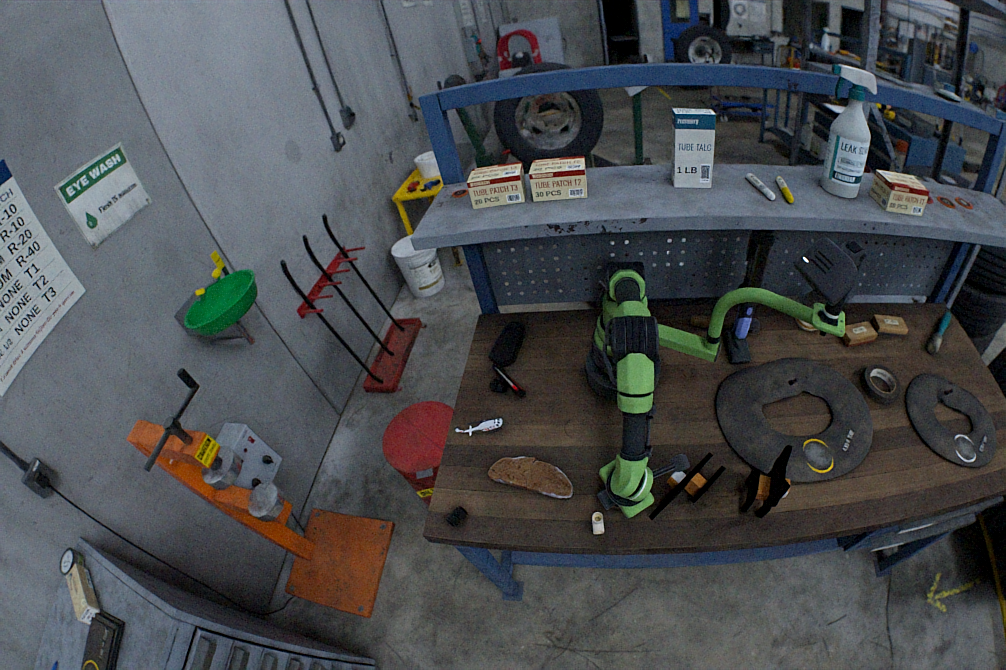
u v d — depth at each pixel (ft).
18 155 1.624
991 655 1.785
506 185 2.424
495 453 2.852
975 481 1.654
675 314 3.478
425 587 4.761
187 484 3.372
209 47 3.632
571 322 3.653
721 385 2.824
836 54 8.296
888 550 3.555
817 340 2.932
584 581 4.497
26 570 1.582
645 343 1.656
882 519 1.817
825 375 2.635
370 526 5.411
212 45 3.669
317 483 6.191
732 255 3.186
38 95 1.630
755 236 2.312
